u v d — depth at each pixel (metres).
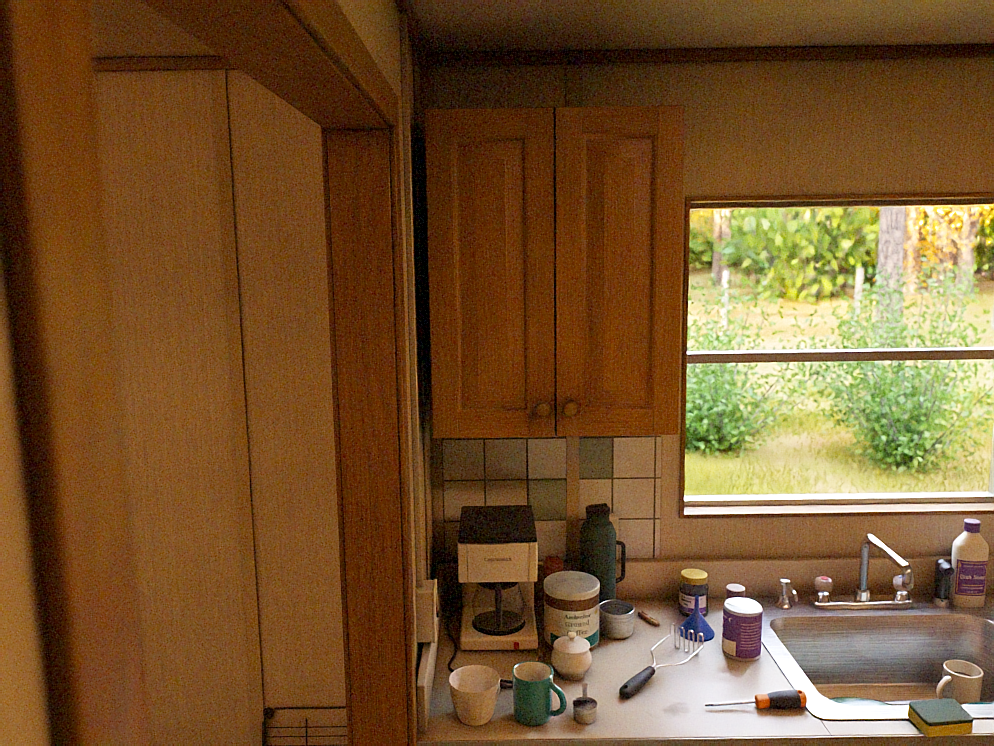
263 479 2.103
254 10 0.655
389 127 1.319
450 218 1.680
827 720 1.568
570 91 1.954
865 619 1.998
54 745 0.302
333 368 1.377
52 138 0.284
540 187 1.671
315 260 2.020
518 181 1.676
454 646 1.874
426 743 1.523
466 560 1.818
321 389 2.068
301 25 0.717
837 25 1.747
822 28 1.770
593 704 1.598
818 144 1.977
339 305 1.356
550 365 1.725
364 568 1.423
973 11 1.655
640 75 1.954
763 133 1.973
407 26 1.593
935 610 2.018
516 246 1.695
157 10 0.667
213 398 2.071
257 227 2.008
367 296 1.354
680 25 1.728
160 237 2.012
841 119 1.968
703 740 1.522
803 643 2.003
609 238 1.687
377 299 1.354
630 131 1.654
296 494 2.108
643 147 1.664
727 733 1.532
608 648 1.861
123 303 2.036
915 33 1.825
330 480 2.103
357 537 1.415
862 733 1.526
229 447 2.090
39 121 0.276
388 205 1.332
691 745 1.523
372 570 1.424
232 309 2.032
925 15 1.679
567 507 2.106
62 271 0.290
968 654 1.996
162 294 2.033
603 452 2.086
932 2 1.587
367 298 1.354
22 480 0.284
